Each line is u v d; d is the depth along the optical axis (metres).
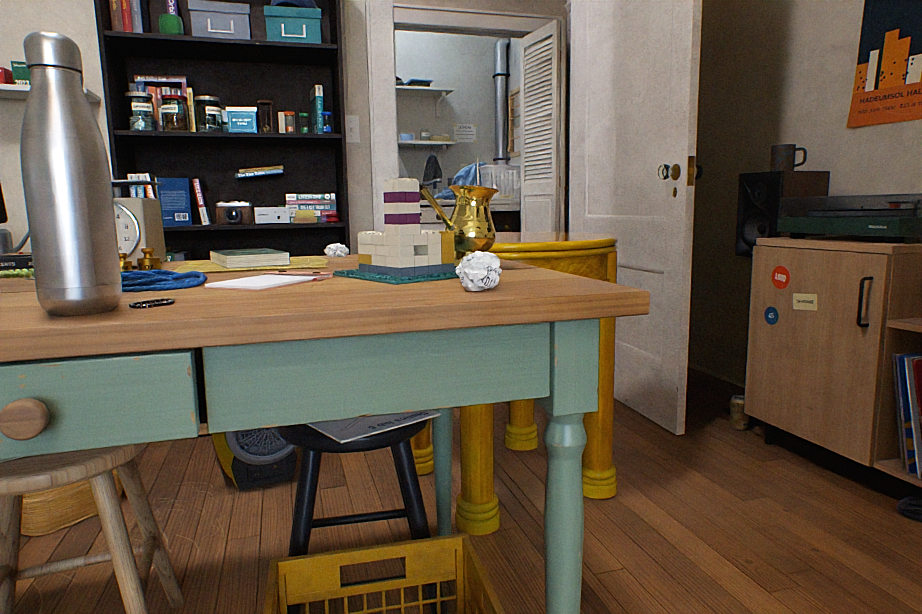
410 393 0.674
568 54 4.324
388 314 0.609
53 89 0.557
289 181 2.514
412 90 4.827
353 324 0.601
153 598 1.337
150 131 2.096
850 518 1.624
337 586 1.008
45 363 0.531
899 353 1.647
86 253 0.574
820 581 1.358
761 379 2.058
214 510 1.725
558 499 0.750
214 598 1.332
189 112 2.262
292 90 2.469
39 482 0.926
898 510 1.647
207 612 1.287
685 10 2.016
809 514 1.647
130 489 1.184
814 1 2.359
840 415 1.770
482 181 4.845
